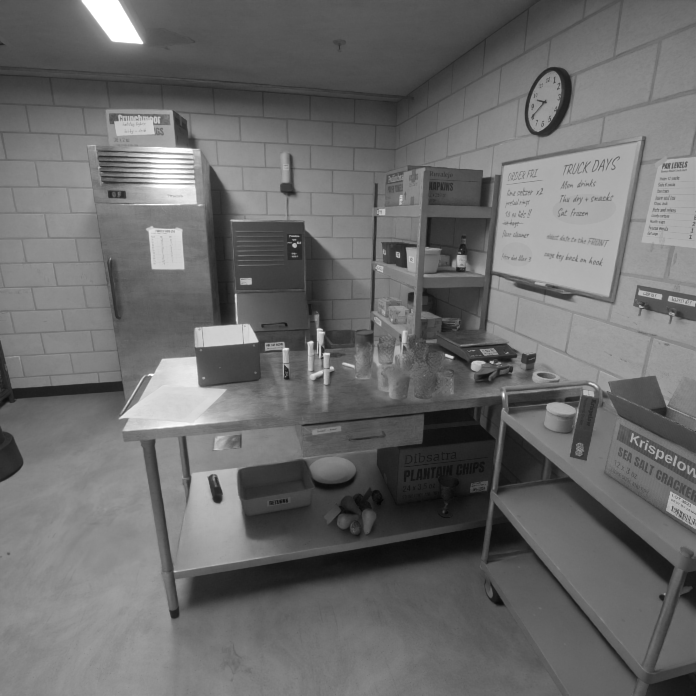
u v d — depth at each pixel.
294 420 1.532
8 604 1.747
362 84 3.284
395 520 1.941
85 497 2.439
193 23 2.248
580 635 1.503
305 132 3.667
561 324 1.946
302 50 2.616
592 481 1.171
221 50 2.624
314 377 1.839
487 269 2.452
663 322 1.457
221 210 3.688
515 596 1.664
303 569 1.971
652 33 1.419
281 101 3.551
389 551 2.086
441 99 2.957
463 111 2.679
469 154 2.641
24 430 3.178
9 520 2.236
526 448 2.253
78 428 3.227
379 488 2.171
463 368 2.026
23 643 1.587
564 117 1.846
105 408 3.570
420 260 2.337
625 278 1.597
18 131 3.173
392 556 2.055
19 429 3.191
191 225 2.928
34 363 3.675
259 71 3.010
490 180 2.437
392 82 3.222
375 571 1.965
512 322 2.314
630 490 1.165
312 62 2.822
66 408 3.555
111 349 3.799
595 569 1.347
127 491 2.502
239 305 3.223
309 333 3.305
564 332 1.930
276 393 1.709
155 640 1.619
